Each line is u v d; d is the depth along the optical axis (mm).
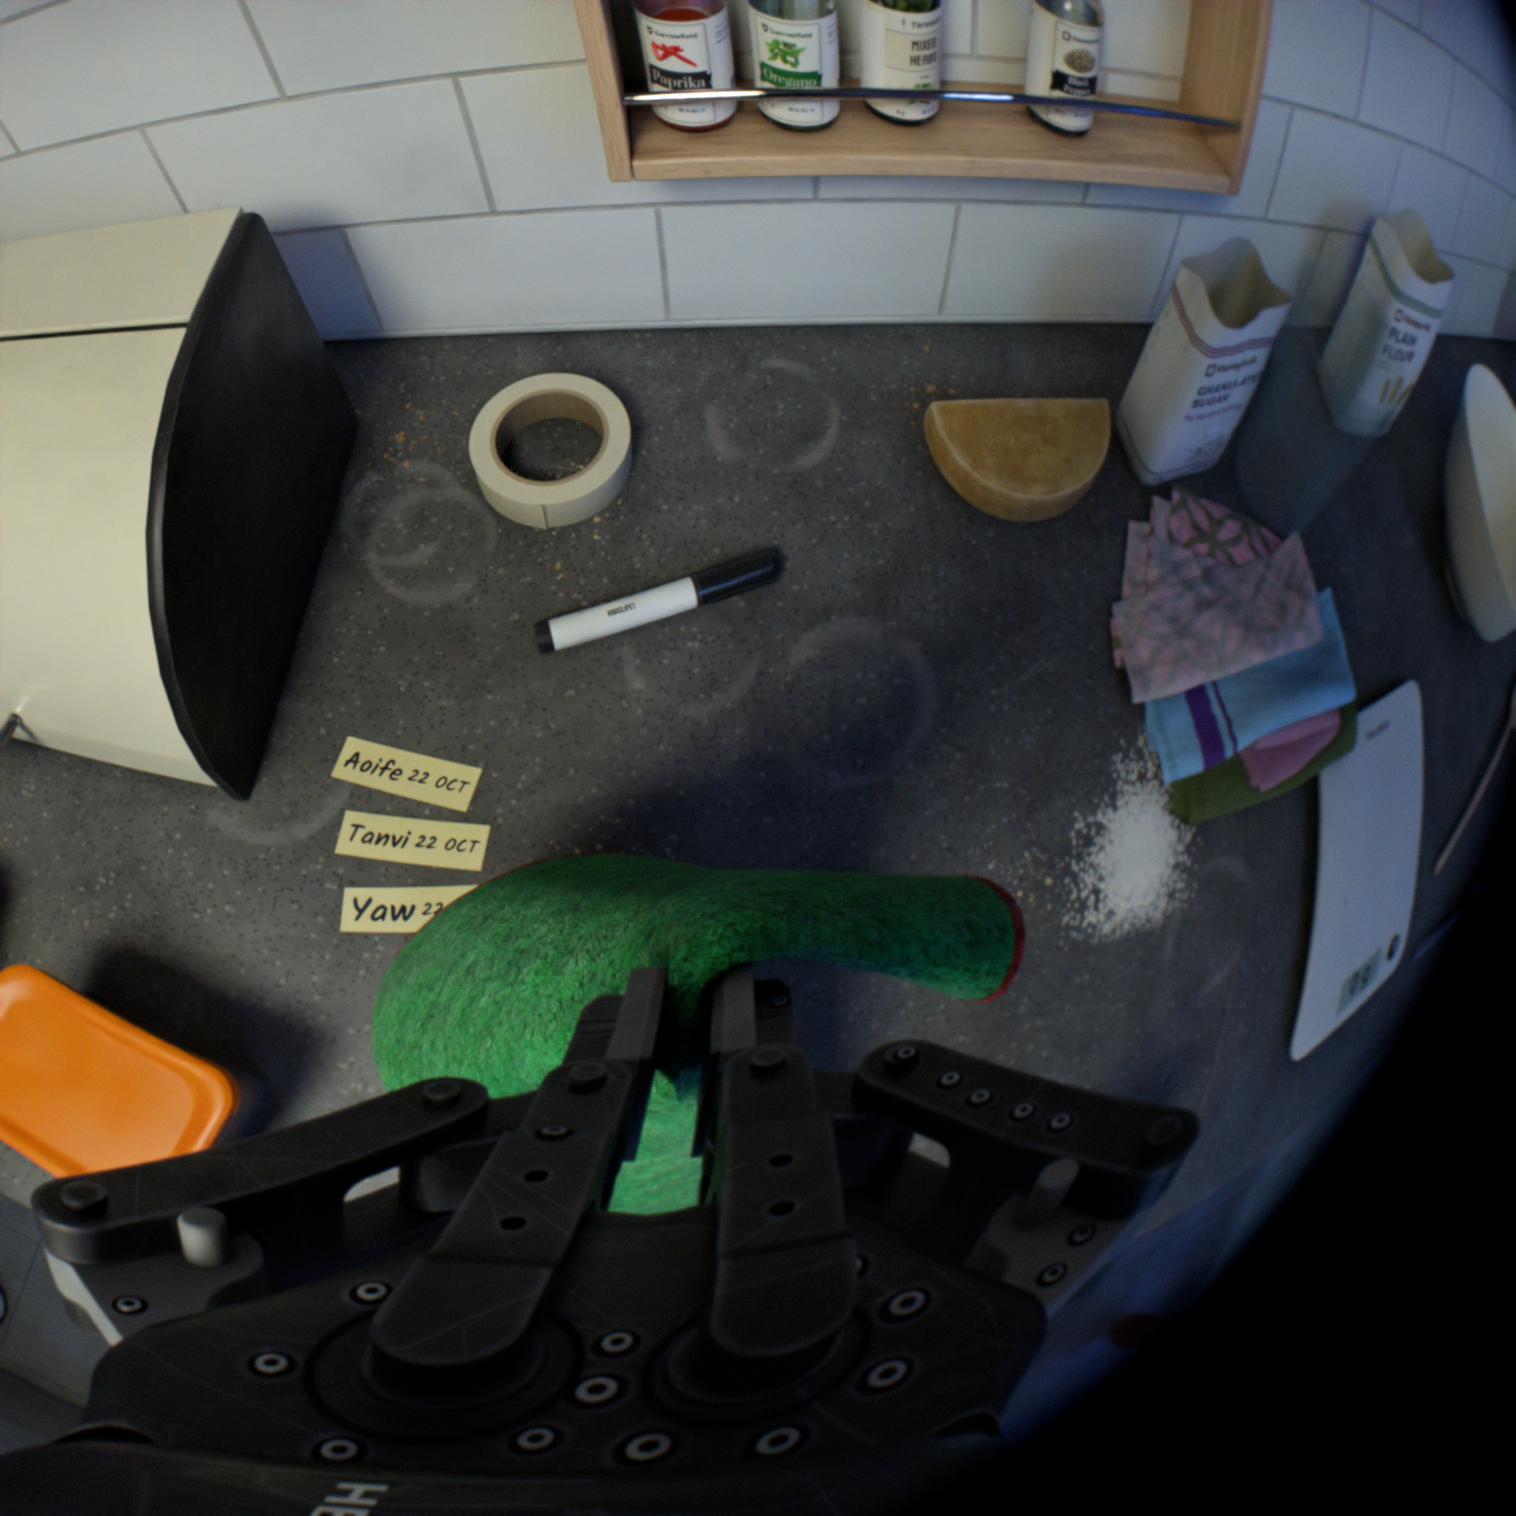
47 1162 265
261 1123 316
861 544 402
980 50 318
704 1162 69
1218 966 123
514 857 376
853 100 356
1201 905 158
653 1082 106
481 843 386
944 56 332
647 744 388
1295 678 166
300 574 507
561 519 483
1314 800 125
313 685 480
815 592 398
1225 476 284
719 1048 82
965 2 303
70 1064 303
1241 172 209
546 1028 146
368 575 515
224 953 389
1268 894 121
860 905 109
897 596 374
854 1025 245
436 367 602
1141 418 313
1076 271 383
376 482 558
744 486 456
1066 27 244
